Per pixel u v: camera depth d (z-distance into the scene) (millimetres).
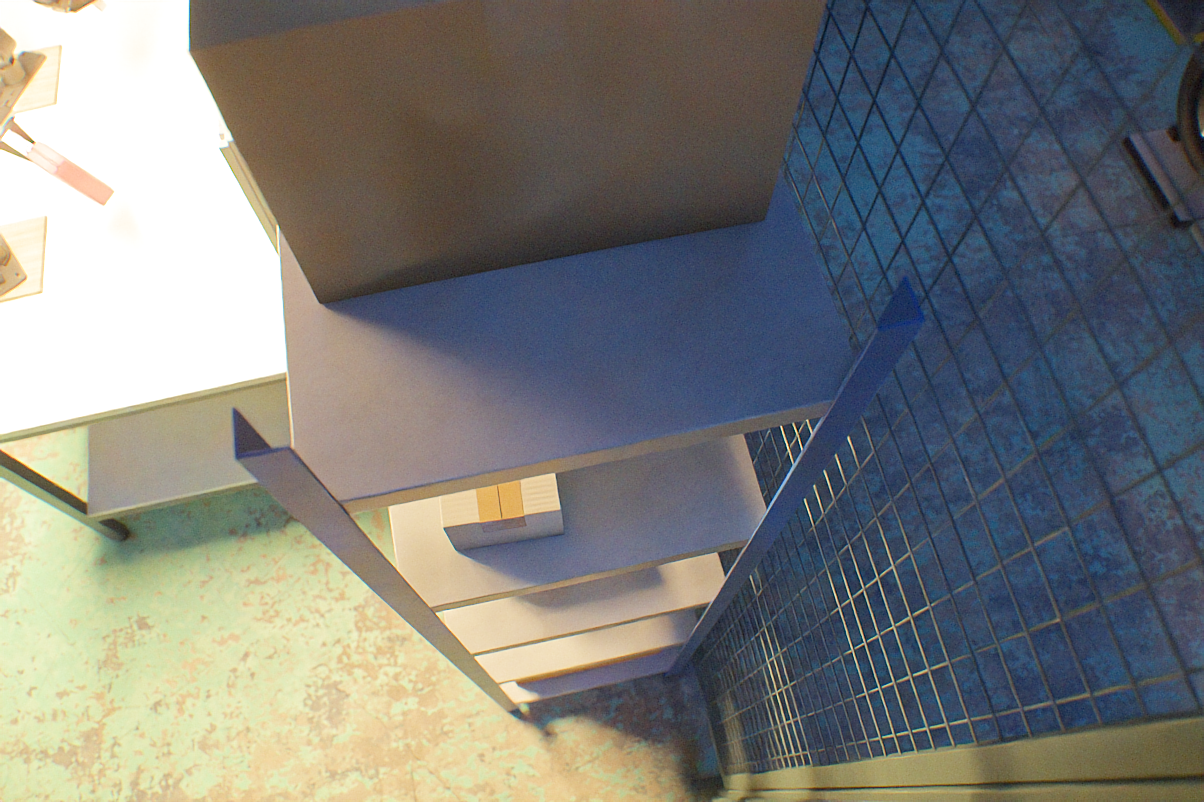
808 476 842
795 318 710
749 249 738
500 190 637
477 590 1017
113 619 2293
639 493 1066
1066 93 3076
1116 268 439
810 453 777
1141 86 3096
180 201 1939
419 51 504
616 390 683
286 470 565
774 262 732
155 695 2210
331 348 700
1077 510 2410
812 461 800
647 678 2233
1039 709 2183
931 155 2946
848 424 728
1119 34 3211
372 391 684
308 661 2251
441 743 2166
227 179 1963
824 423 712
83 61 2135
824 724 2179
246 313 1812
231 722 2183
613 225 708
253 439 572
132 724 2178
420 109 547
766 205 728
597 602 1377
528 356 696
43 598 2316
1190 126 2810
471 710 2200
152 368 1759
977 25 3219
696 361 694
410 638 2278
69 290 1842
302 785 2120
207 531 2399
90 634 2275
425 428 671
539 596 1381
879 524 830
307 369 693
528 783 2125
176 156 1995
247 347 1778
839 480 2456
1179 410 2539
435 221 653
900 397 2562
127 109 2061
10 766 2128
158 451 2253
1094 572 2334
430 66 517
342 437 668
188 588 2331
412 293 721
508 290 722
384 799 2108
